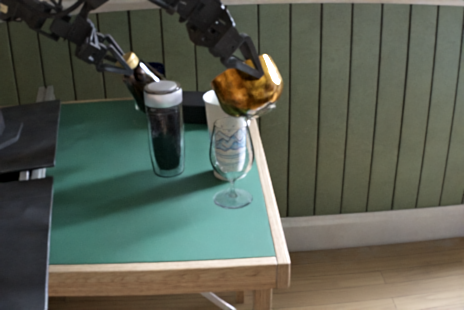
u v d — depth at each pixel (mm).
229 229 904
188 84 1726
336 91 1760
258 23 1653
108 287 823
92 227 917
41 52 1653
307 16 1649
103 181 1063
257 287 835
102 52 995
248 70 788
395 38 1689
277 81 836
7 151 1091
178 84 1021
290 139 1827
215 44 709
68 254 847
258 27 1658
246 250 850
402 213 1975
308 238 1986
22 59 1658
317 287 1819
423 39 1693
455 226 2005
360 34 1679
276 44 1683
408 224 1986
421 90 1771
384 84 1756
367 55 1710
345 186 1916
